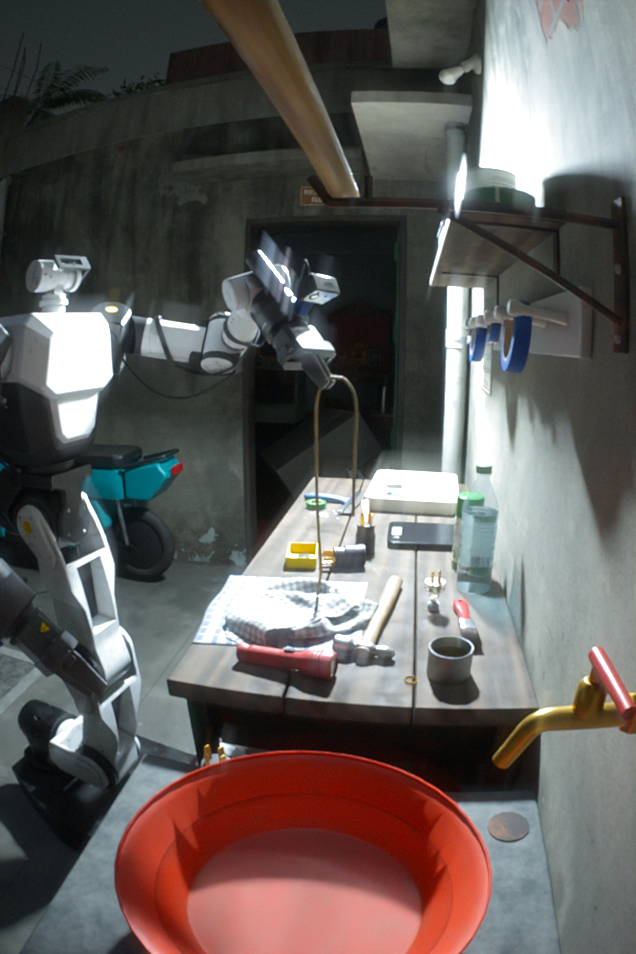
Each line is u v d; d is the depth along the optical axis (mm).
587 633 580
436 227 2741
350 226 5432
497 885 496
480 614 1035
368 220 2776
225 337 1173
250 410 3140
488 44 1125
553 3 518
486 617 1022
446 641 860
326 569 1253
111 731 1110
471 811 638
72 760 1144
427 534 1440
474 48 1397
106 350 1040
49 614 2501
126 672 1226
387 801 575
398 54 1617
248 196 2813
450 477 1991
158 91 2666
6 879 905
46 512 1005
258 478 5450
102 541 1132
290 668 829
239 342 1162
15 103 2748
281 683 805
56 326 896
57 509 1019
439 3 1205
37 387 876
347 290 5878
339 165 425
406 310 2868
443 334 2874
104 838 541
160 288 2993
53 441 945
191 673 815
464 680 810
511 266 1148
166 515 3310
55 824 1082
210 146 2758
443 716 746
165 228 2905
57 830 1094
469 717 742
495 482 1372
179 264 2948
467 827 491
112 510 2929
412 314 2869
